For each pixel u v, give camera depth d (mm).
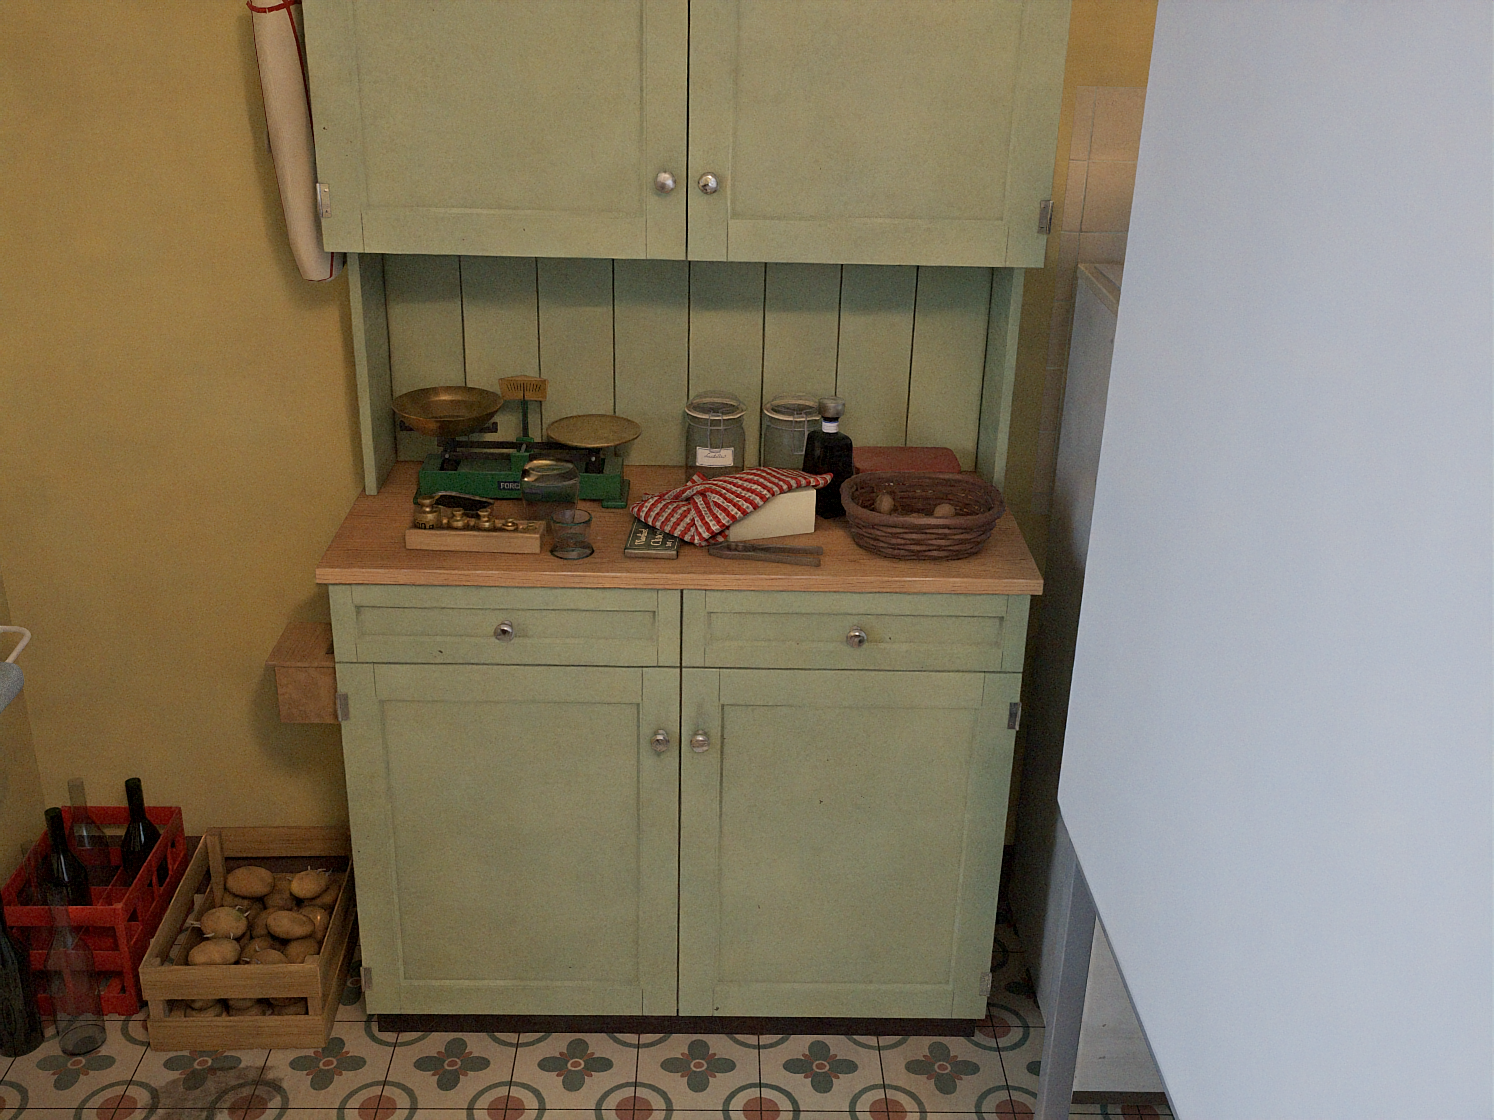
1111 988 2278
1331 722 956
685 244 2115
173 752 2769
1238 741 1118
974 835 2345
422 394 2404
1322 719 970
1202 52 1221
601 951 2429
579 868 2365
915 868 2376
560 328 2453
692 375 2488
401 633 2198
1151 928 1323
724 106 2041
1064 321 2477
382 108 2042
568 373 2483
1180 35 1278
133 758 2773
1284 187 1046
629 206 2099
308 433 2531
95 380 2490
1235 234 1139
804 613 2193
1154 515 1328
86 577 2629
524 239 2108
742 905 2398
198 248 2407
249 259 2415
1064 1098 1785
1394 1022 868
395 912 2385
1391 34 889
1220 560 1160
